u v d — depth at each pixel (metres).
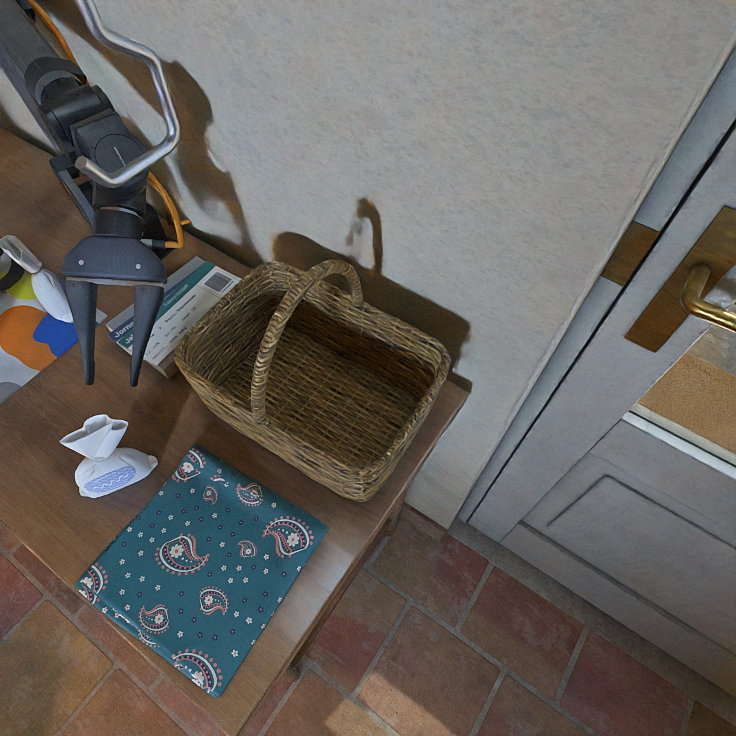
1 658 1.200
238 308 0.675
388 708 1.162
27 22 0.612
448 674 1.199
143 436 0.684
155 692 1.169
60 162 0.710
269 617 0.566
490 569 1.328
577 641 1.242
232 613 0.567
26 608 1.258
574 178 0.439
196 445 0.665
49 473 0.654
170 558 0.597
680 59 0.339
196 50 0.596
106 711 1.148
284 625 0.565
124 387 0.724
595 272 0.497
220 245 0.905
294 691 1.176
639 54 0.350
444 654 1.221
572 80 0.386
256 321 0.729
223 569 0.592
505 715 1.158
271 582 0.583
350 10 0.450
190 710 1.152
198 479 0.648
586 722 1.154
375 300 0.745
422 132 0.495
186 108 0.685
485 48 0.406
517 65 0.401
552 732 1.143
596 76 0.374
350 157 0.574
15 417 0.696
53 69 0.582
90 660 1.201
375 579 1.308
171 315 0.752
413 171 0.536
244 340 0.724
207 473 0.649
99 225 0.593
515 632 1.249
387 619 1.259
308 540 0.606
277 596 0.577
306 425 0.687
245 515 0.626
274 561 0.597
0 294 0.806
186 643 0.549
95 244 0.594
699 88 0.345
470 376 0.740
